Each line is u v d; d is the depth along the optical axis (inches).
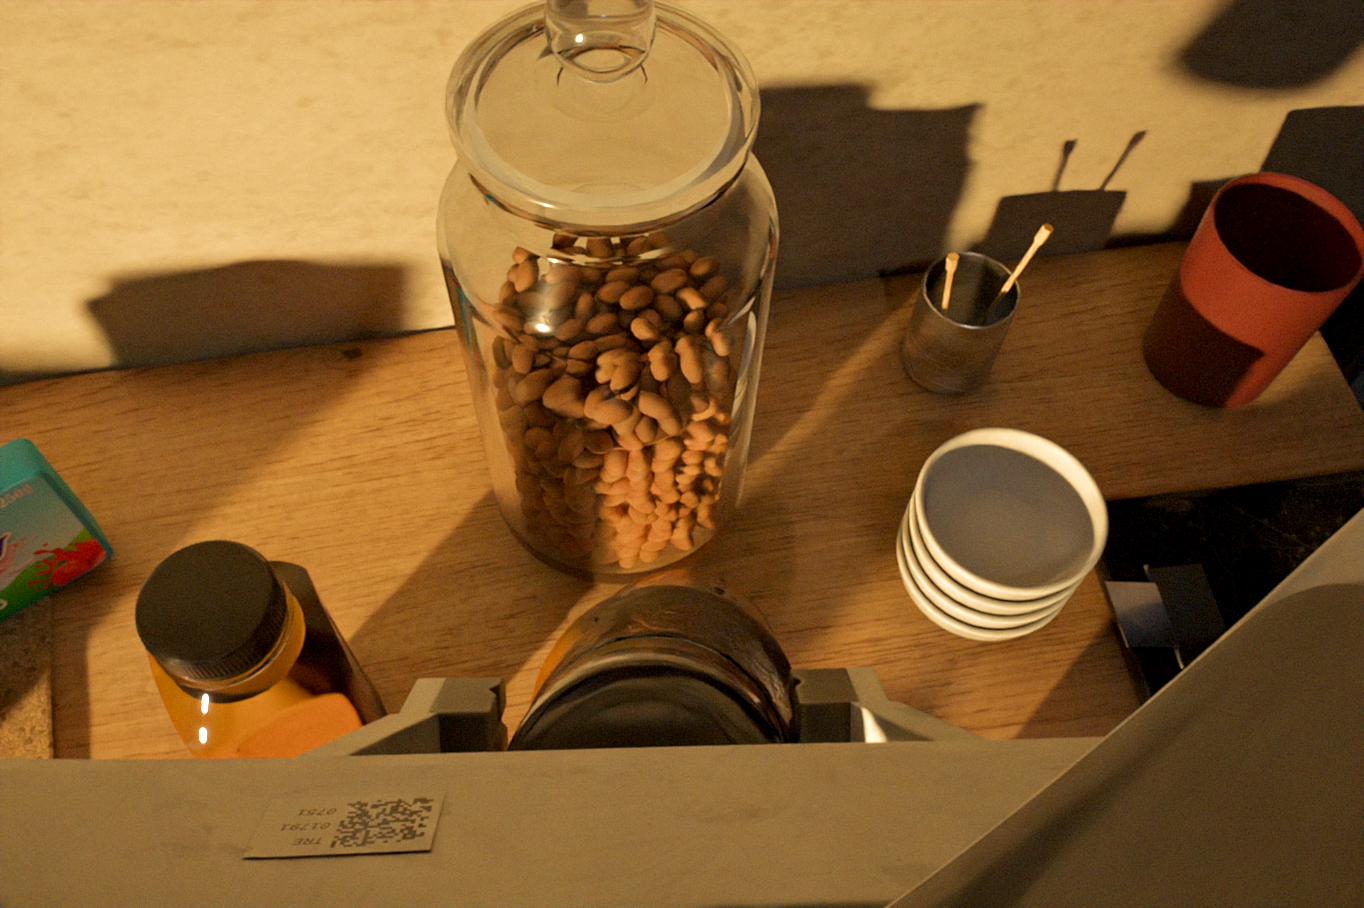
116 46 16.45
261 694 13.71
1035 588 17.32
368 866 5.00
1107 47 19.91
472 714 7.36
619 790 5.59
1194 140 22.36
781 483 21.40
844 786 5.59
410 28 17.15
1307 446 22.19
